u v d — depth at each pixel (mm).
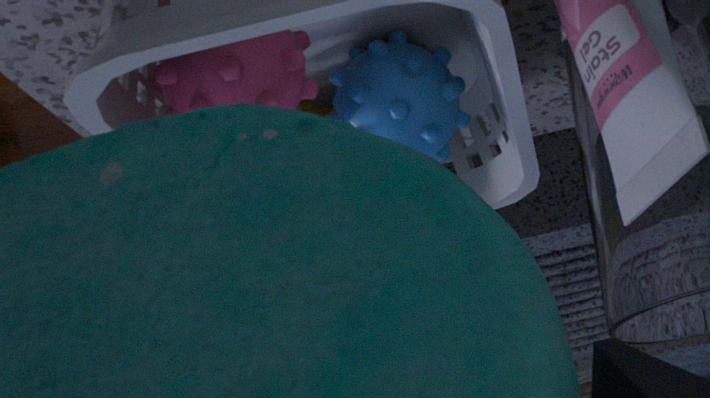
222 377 72
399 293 75
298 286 77
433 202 80
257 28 307
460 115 427
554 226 995
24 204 87
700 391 69
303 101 463
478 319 72
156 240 82
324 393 70
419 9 415
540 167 1015
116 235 83
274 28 309
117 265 81
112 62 308
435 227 79
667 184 311
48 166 90
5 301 80
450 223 79
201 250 81
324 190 83
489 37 344
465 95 494
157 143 89
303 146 87
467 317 73
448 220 79
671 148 307
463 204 80
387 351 72
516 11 442
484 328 72
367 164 84
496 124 483
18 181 89
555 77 509
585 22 327
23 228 85
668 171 310
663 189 313
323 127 88
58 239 84
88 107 330
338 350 72
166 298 78
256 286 77
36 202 87
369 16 412
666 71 303
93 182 87
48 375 75
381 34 427
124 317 77
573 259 1060
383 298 75
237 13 307
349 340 73
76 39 393
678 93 300
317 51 429
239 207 83
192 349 74
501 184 487
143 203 85
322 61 438
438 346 71
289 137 88
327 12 307
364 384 70
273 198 83
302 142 87
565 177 1009
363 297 75
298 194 83
